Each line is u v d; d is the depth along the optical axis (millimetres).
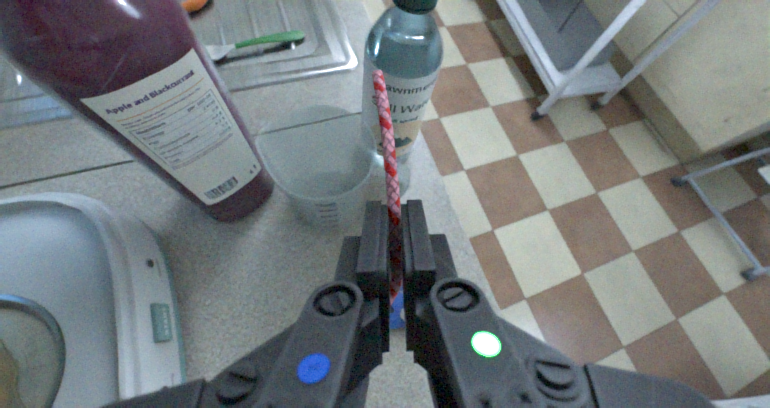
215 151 229
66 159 334
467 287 71
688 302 1354
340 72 435
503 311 1222
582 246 1388
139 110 167
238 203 304
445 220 369
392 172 101
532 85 1751
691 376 1228
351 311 64
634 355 1228
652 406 53
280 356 54
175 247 314
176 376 251
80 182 326
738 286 1423
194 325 290
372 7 1818
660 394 55
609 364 1200
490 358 53
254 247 325
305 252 331
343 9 488
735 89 1360
